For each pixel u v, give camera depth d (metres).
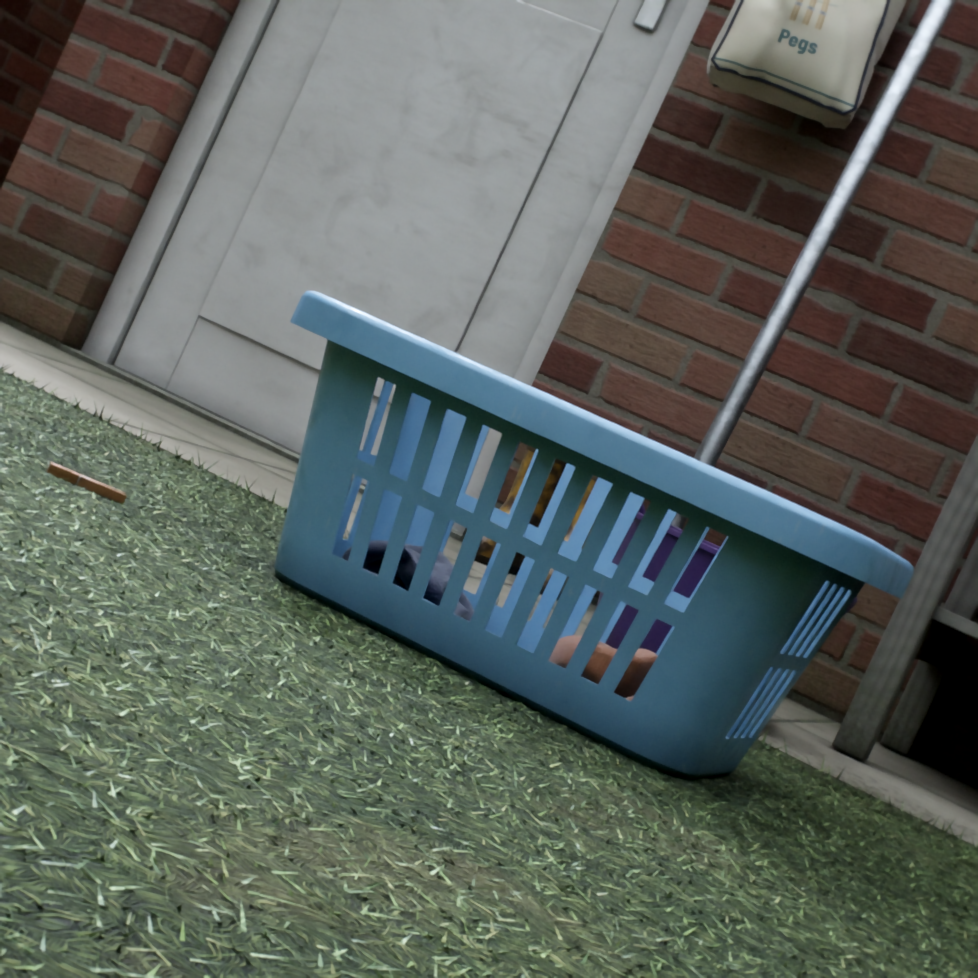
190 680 1.207
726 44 3.240
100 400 2.986
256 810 0.966
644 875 1.240
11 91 6.004
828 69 3.206
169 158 3.805
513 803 1.281
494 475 1.764
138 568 1.548
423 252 3.638
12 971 0.626
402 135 3.676
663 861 1.316
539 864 1.134
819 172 3.344
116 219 3.746
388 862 0.981
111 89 3.780
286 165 3.742
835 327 3.307
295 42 3.773
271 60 3.784
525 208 3.594
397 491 1.798
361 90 3.712
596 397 3.420
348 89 3.720
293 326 3.701
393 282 3.649
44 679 1.038
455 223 3.625
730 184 3.389
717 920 1.203
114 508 1.837
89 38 3.807
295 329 3.699
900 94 3.060
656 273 3.412
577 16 3.604
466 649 1.777
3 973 0.622
